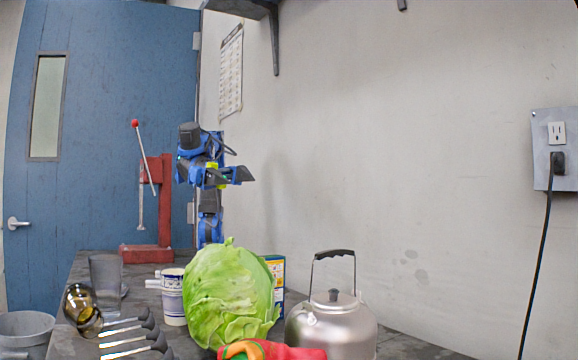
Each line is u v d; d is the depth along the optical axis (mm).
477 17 473
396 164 713
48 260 1721
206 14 1963
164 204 1545
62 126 1729
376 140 769
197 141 828
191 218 2098
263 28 1282
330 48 911
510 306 442
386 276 741
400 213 705
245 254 595
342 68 870
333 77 907
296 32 1068
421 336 635
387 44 711
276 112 1202
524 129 414
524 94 405
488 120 486
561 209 350
